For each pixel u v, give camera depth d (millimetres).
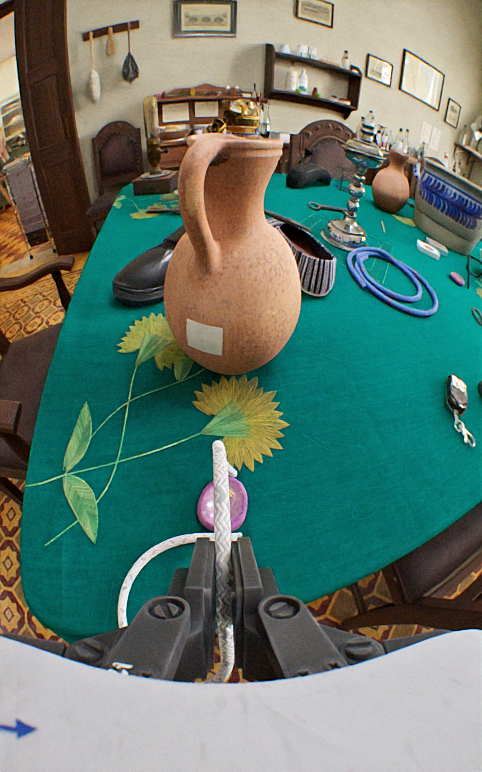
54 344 705
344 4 736
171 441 244
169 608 54
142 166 1656
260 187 164
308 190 751
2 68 1653
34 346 701
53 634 597
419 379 294
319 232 530
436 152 1782
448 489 210
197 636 51
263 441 246
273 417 261
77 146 1369
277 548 191
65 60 826
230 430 252
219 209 175
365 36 962
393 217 689
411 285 430
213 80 1319
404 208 800
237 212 174
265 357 237
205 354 228
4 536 767
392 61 1106
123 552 185
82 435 242
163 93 1221
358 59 1159
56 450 228
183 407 265
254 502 213
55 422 245
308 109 1562
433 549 401
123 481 220
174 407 265
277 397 274
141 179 656
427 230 640
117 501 209
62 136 1280
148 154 612
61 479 214
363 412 265
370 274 435
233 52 1153
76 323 333
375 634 636
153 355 304
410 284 432
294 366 299
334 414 264
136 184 659
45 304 1623
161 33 940
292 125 1670
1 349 723
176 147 1348
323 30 981
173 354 305
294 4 805
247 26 980
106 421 253
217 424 255
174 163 1427
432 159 891
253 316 201
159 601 57
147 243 476
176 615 52
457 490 208
